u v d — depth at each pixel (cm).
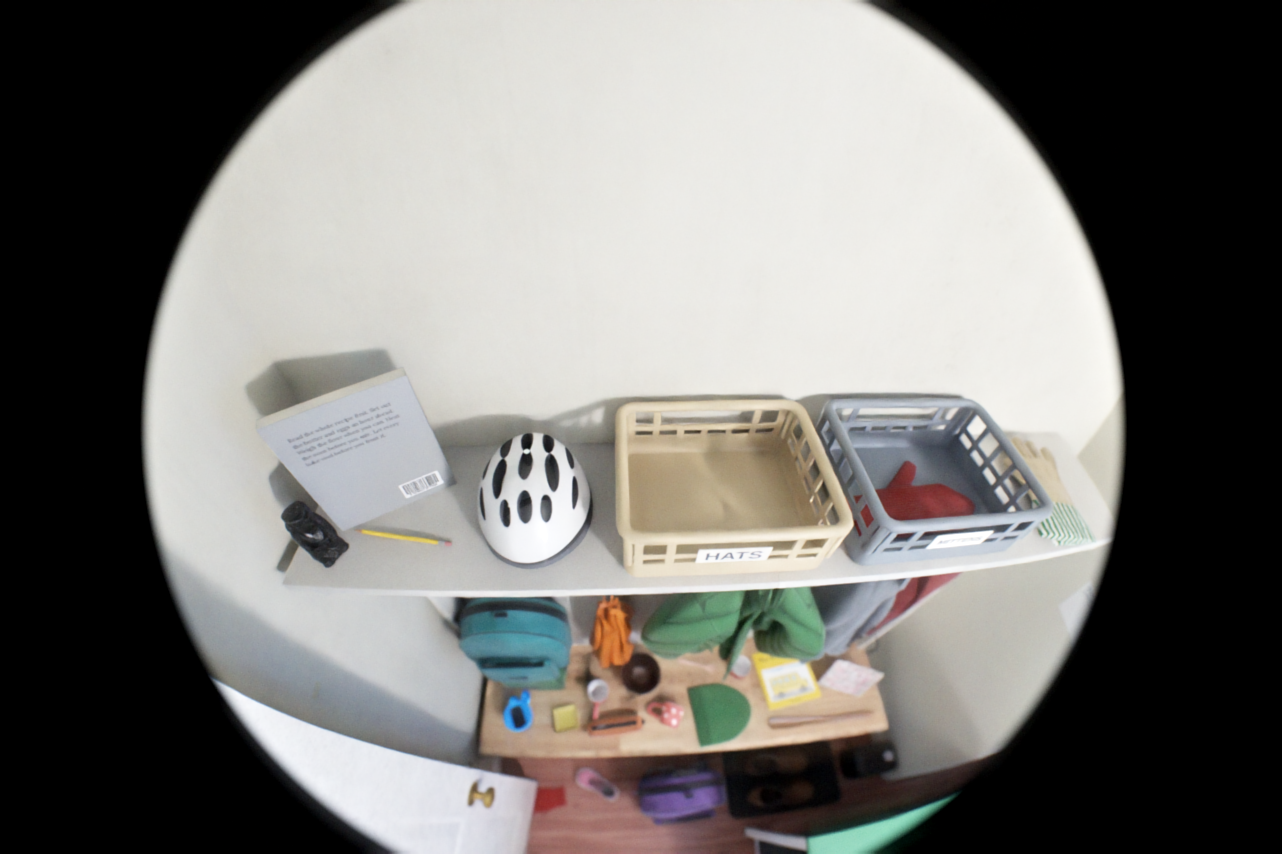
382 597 94.9
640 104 42.0
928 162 45.9
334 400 52.2
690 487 72.9
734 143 45.1
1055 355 68.1
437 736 116.2
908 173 47.0
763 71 39.7
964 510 68.1
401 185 46.5
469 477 74.3
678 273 56.5
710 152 45.7
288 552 65.7
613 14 35.7
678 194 49.1
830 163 46.5
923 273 56.9
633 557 56.9
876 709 148.7
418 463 66.1
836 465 68.1
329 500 61.0
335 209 47.6
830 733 143.9
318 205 47.0
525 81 39.8
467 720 141.4
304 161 43.0
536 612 113.5
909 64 38.0
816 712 149.3
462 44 36.7
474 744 145.6
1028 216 49.8
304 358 63.5
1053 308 60.7
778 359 67.8
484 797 92.5
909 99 40.9
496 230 51.3
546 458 64.3
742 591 91.0
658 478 74.2
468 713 143.1
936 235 52.8
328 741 46.7
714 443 77.8
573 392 71.3
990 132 42.3
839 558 64.1
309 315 58.0
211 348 50.8
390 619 97.6
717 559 57.9
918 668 152.1
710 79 40.3
